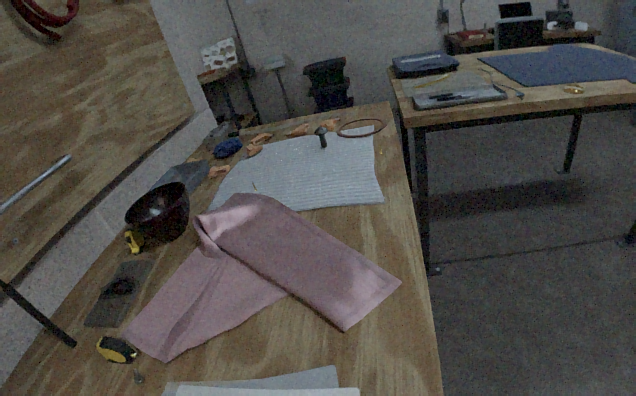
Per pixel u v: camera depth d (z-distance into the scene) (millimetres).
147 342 310
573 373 785
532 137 2059
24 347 333
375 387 226
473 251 1369
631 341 774
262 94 3268
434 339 247
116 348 271
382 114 722
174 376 270
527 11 2165
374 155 557
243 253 392
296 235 417
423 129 917
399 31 2688
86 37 480
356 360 250
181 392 250
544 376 818
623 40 1900
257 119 3381
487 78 1021
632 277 961
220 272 388
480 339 1011
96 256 506
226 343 295
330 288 313
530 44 1943
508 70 1042
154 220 419
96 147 507
